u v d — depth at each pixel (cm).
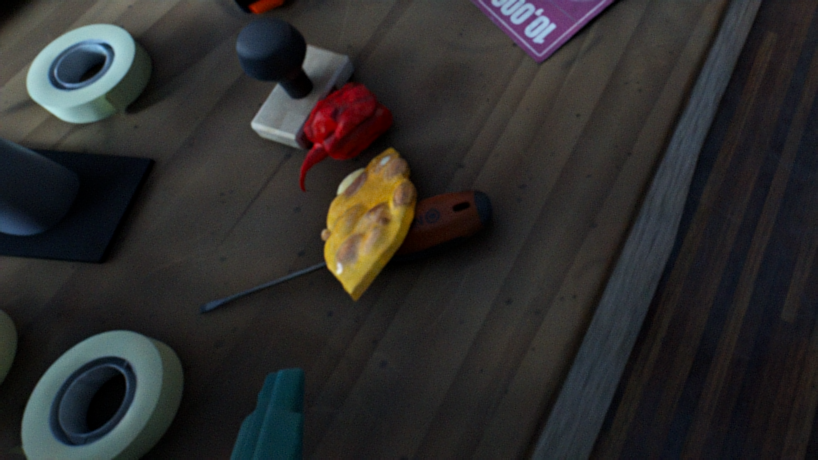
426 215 34.4
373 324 33.8
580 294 35.0
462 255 35.9
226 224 36.4
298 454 19.4
